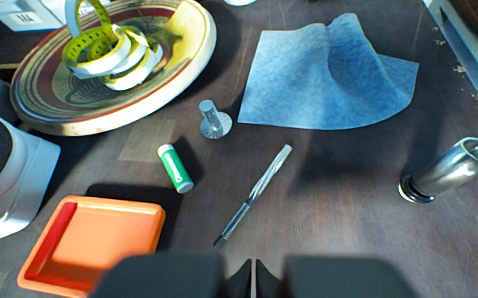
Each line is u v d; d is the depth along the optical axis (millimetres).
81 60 328
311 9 366
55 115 232
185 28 320
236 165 226
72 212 217
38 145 242
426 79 254
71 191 235
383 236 175
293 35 328
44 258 194
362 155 214
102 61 235
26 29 452
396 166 204
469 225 171
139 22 358
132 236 197
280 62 300
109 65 243
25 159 216
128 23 359
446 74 254
